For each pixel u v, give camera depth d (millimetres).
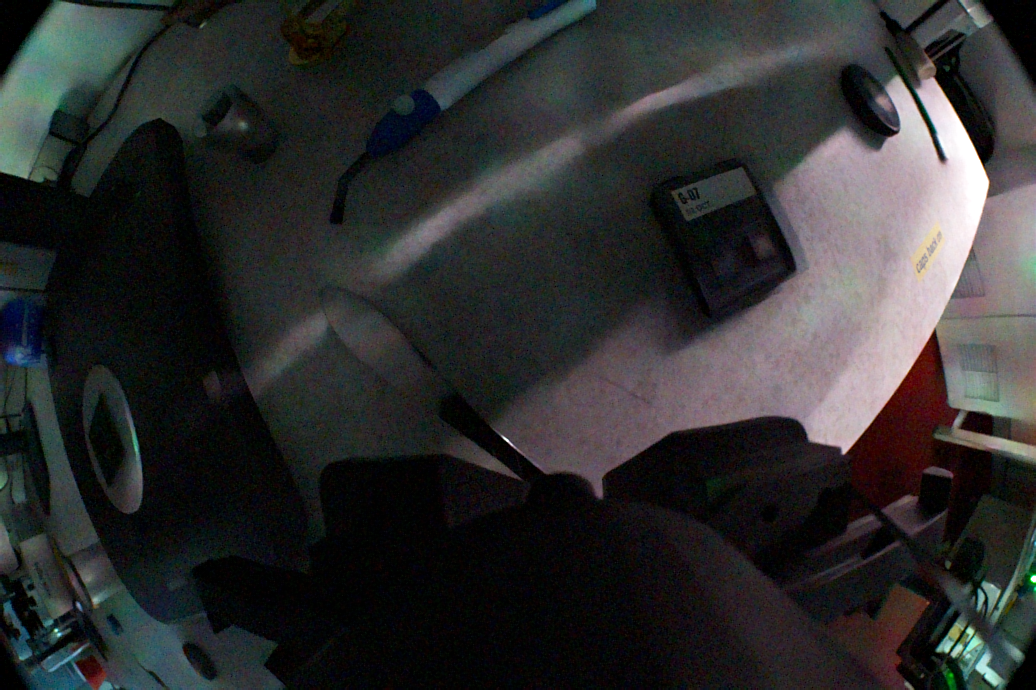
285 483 130
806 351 136
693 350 138
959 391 715
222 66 140
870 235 131
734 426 59
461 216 139
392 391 143
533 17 117
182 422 115
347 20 136
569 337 140
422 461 65
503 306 140
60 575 189
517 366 141
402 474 66
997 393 481
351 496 67
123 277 115
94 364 119
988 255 396
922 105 113
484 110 137
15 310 90
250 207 143
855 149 128
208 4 56
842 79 119
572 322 140
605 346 139
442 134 138
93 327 118
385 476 66
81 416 122
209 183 143
